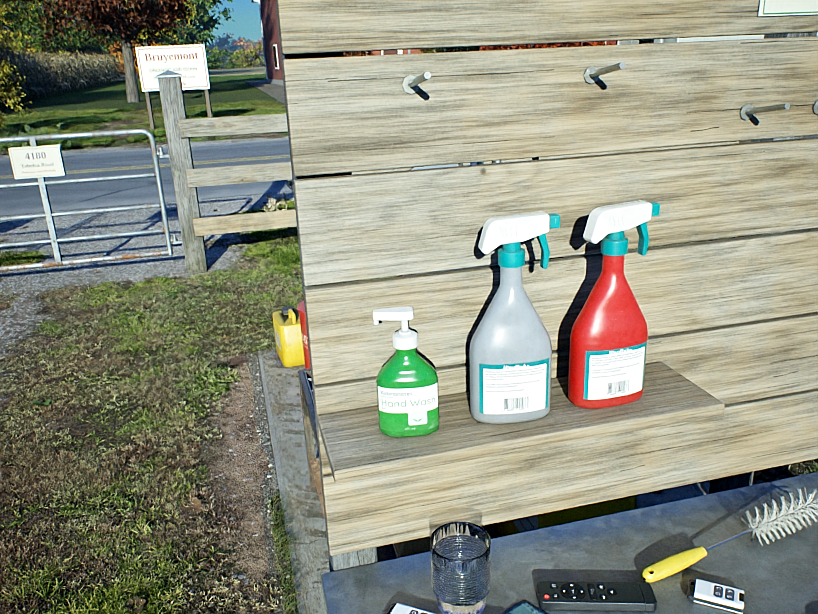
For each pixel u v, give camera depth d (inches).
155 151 214.41
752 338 44.25
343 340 37.41
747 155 39.96
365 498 40.89
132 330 178.31
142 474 115.91
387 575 42.19
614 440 44.10
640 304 41.36
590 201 38.43
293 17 31.81
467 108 35.11
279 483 112.23
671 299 41.79
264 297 198.42
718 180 40.01
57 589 91.14
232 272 224.11
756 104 39.07
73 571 94.54
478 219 37.13
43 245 269.96
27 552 97.95
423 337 38.52
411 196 35.83
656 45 36.53
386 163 34.97
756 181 40.66
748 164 40.17
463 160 35.91
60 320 187.29
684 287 41.75
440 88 34.46
